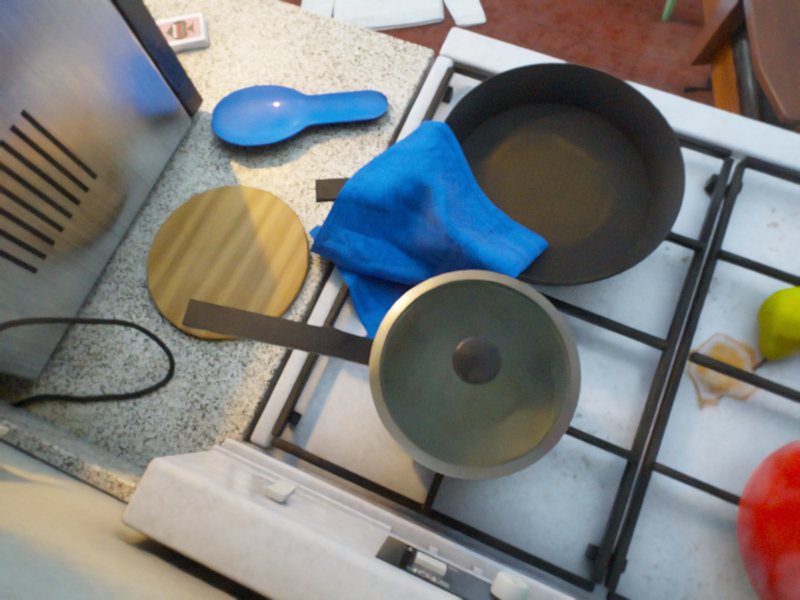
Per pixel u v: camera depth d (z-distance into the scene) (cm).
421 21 187.5
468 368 46.4
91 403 65.0
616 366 64.3
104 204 64.2
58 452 54.6
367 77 75.5
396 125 73.4
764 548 50.6
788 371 63.1
